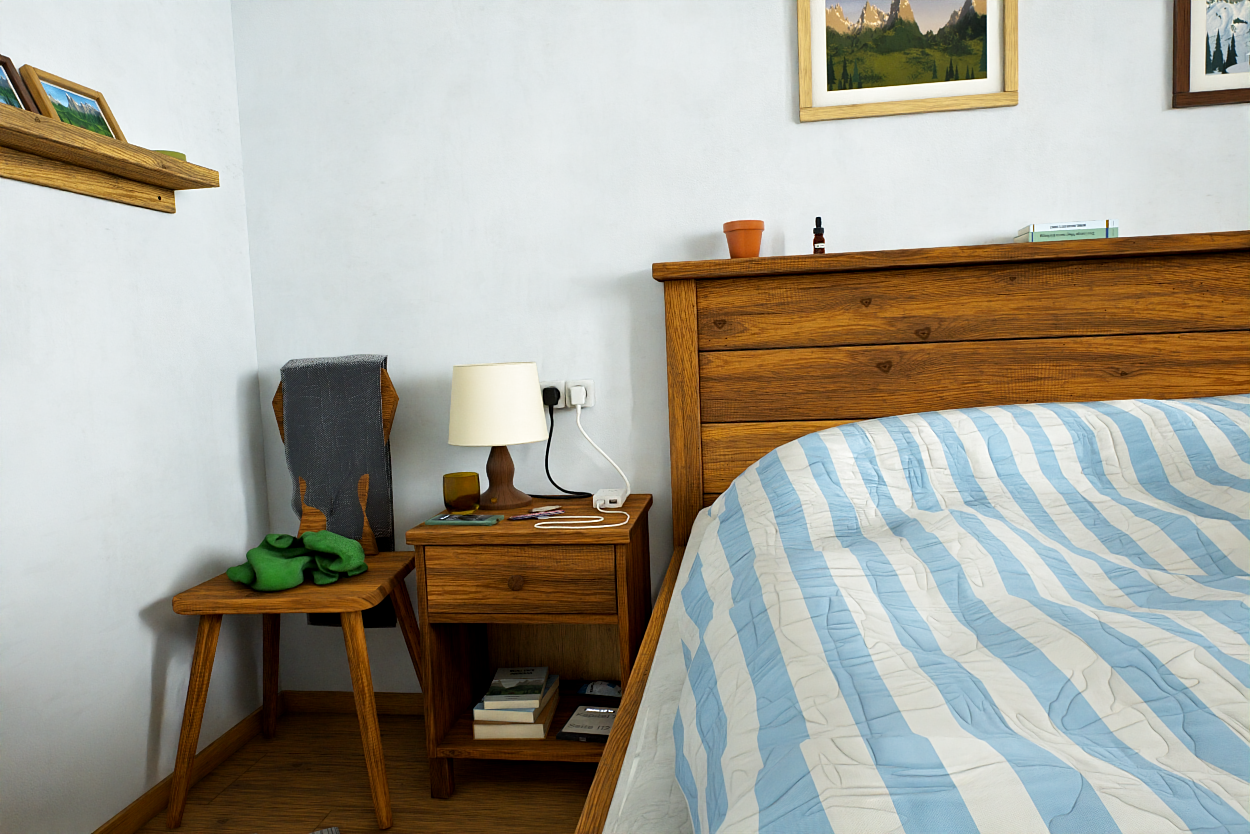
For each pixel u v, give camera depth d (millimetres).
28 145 1440
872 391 1912
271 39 2116
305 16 2098
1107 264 1821
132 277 1756
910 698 426
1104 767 331
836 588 574
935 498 786
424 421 2142
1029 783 319
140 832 1703
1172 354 1817
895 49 1903
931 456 807
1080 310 1836
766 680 502
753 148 1972
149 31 1828
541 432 1922
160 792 1777
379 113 2092
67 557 1570
